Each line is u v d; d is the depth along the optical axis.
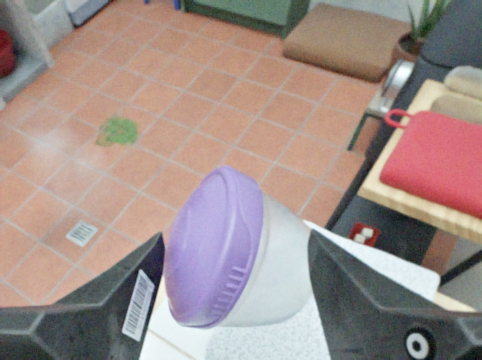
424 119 0.355
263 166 1.368
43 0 1.833
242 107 1.525
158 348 0.310
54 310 0.062
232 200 0.101
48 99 1.683
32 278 1.249
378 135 0.527
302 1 1.634
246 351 0.262
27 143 1.562
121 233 1.296
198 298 0.111
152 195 1.360
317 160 1.354
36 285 1.235
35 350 0.060
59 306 0.073
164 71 1.688
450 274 0.688
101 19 1.944
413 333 0.059
